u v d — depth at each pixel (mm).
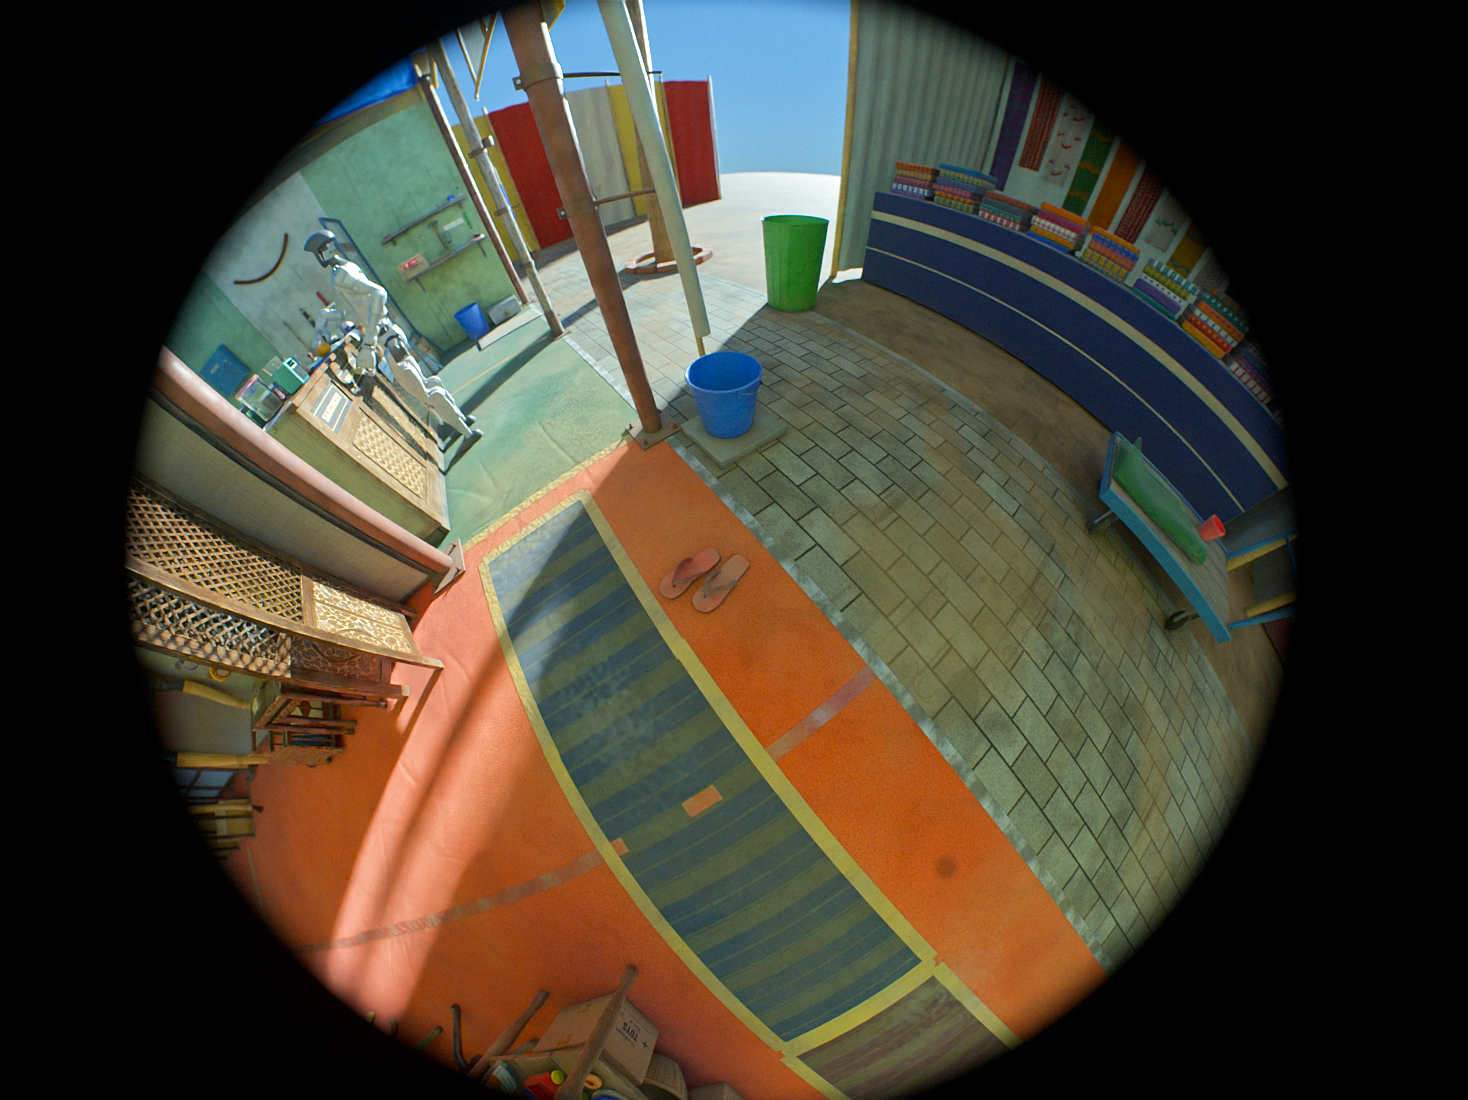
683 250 611
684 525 1100
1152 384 749
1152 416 826
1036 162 1001
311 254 929
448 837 656
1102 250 626
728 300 1949
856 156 1206
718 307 1899
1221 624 376
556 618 991
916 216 1313
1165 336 561
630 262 2645
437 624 1025
